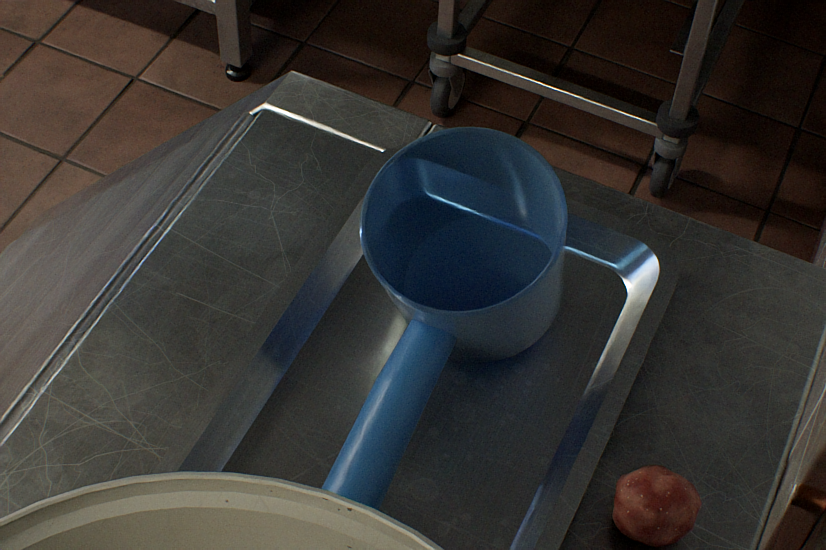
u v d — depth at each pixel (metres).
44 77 2.066
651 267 0.624
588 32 2.199
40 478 0.551
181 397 0.582
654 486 0.526
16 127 1.991
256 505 0.352
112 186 0.817
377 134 0.695
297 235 0.647
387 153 0.658
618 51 2.172
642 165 2.006
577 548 0.543
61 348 0.599
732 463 0.574
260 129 0.693
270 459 0.559
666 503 0.524
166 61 2.102
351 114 0.703
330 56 2.128
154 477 0.343
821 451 0.753
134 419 0.573
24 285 0.775
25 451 0.559
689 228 0.663
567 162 1.998
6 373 0.632
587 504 0.557
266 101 0.707
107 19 2.164
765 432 0.585
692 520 0.529
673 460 0.573
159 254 0.634
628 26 2.215
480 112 2.059
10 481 0.549
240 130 0.698
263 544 0.364
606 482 0.565
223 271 0.630
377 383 0.536
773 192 1.984
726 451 0.578
